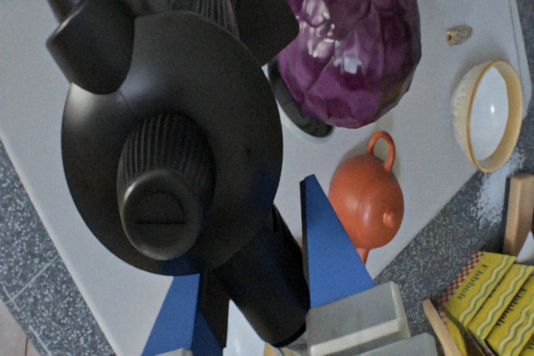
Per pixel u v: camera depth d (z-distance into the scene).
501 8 0.715
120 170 0.112
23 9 0.418
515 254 0.807
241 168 0.127
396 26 0.437
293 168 0.590
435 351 0.102
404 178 0.679
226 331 0.157
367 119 0.483
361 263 0.132
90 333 0.517
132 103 0.118
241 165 0.127
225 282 0.147
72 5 0.114
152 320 0.541
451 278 0.784
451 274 0.782
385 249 0.688
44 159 0.454
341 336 0.116
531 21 0.768
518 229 0.797
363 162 0.591
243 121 0.124
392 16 0.434
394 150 0.588
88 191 0.127
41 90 0.441
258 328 0.153
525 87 0.780
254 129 0.126
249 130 0.125
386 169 0.588
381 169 0.586
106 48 0.114
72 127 0.122
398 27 0.437
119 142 0.120
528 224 0.811
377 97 0.457
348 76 0.442
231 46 0.120
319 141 0.516
